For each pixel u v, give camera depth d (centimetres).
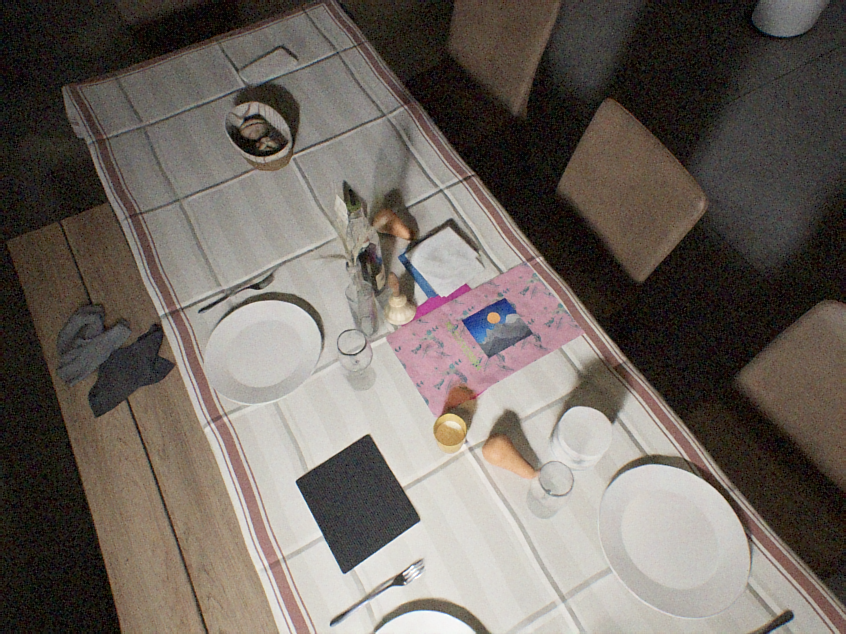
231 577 148.7
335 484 128.4
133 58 315.0
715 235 247.7
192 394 140.0
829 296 231.9
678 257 243.1
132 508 157.9
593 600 116.3
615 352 140.9
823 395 143.5
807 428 148.9
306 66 195.4
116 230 203.2
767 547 119.6
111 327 181.7
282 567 120.8
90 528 200.2
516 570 119.2
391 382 139.7
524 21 204.5
